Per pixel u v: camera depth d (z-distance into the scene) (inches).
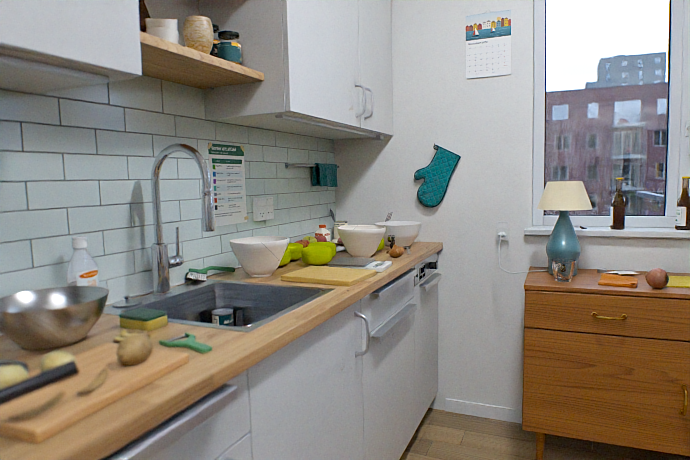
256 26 61.05
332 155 102.78
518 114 88.01
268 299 59.66
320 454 49.61
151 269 57.58
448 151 92.48
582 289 70.68
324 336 49.99
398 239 89.68
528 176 88.43
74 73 35.40
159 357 33.50
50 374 24.69
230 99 63.79
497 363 94.27
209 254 67.04
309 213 93.80
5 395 23.44
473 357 96.09
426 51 93.59
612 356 69.42
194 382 30.84
